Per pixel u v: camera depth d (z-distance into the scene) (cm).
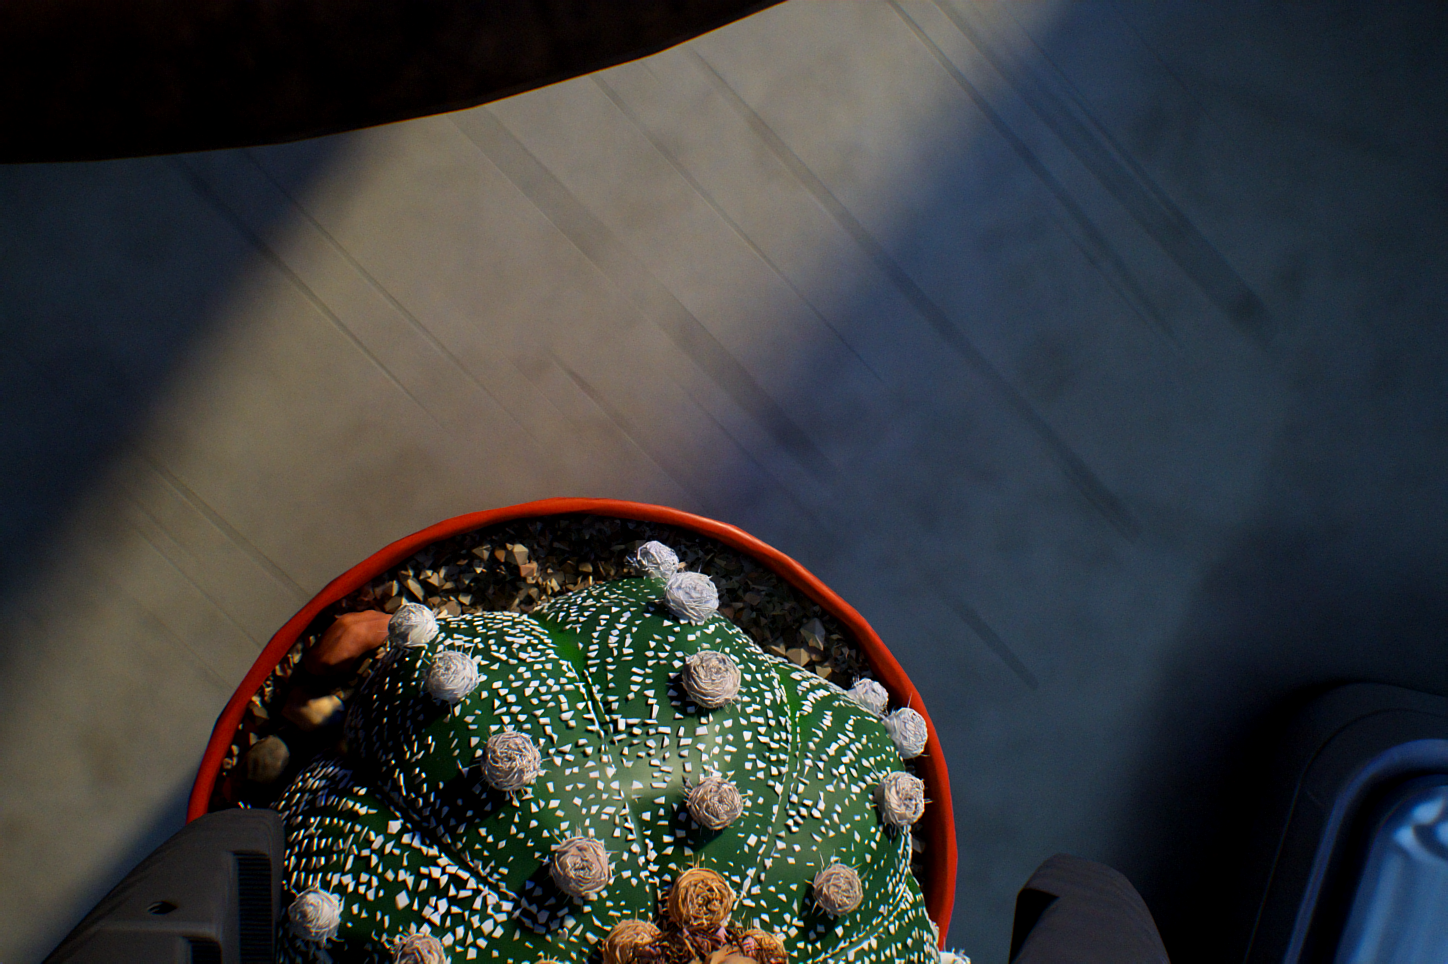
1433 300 27.4
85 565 26.4
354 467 26.5
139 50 8.7
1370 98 27.0
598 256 26.4
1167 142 26.8
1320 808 26.7
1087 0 26.5
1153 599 27.7
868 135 26.5
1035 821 28.1
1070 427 27.3
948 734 27.8
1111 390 27.3
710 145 26.3
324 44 8.8
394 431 26.5
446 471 26.7
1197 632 27.9
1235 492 27.6
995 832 28.0
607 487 26.9
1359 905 26.3
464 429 26.6
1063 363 27.1
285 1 8.7
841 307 26.8
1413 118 27.1
